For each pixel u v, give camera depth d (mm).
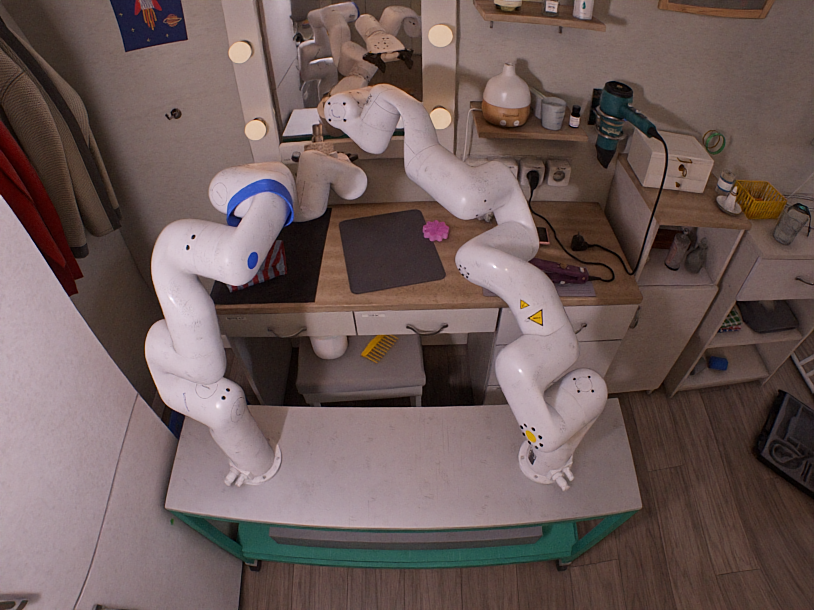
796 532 1375
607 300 1230
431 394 1924
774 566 1306
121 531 751
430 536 1233
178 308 653
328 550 1297
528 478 974
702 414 1772
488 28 1104
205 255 638
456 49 1154
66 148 1070
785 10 992
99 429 740
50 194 1100
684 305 1404
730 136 1289
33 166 1031
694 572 1324
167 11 1008
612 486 942
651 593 1297
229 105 1254
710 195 1229
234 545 1231
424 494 961
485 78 1218
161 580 858
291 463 1013
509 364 733
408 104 811
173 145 1338
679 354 1615
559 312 755
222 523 1269
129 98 1191
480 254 755
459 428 1066
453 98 1231
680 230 1488
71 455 644
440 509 936
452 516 924
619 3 1013
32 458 552
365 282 1286
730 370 1813
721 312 1448
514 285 745
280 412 1103
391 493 964
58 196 1111
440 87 1206
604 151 1243
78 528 628
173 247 653
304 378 1441
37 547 542
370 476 992
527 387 719
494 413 1089
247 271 658
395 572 1438
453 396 1914
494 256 745
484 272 756
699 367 1784
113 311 1545
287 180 711
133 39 1051
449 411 1097
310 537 1233
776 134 1262
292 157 1339
